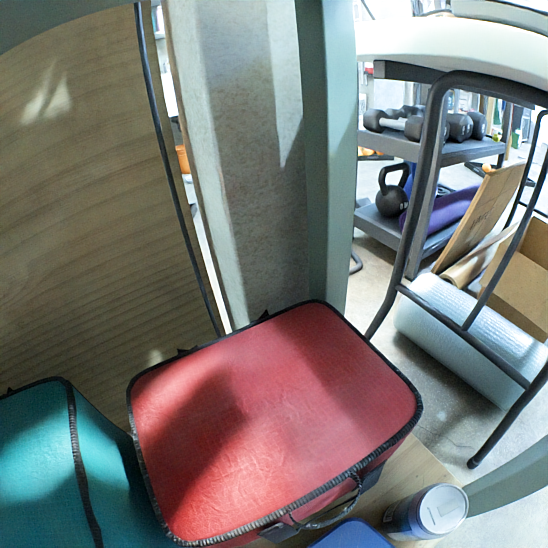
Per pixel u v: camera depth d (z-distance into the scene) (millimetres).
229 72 252
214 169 317
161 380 283
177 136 2454
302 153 352
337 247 355
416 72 337
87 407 246
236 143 301
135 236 395
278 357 296
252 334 329
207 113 269
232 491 190
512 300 620
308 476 199
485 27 133
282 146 332
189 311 520
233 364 293
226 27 221
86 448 197
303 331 322
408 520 193
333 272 377
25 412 191
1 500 103
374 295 933
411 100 2176
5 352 342
